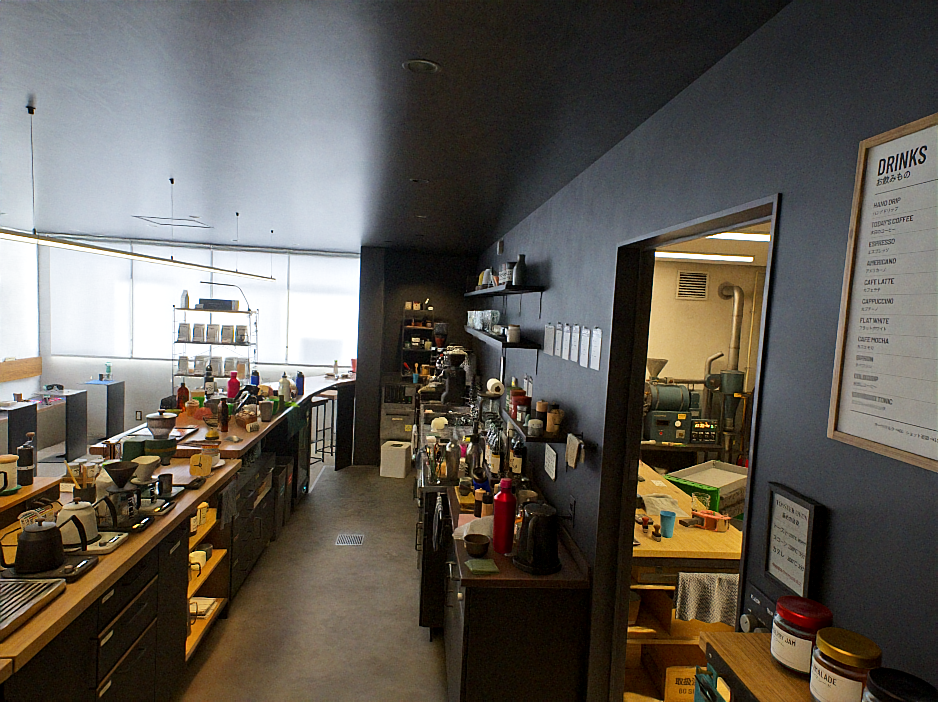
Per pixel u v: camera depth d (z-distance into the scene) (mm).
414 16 1271
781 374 1116
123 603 2137
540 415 2655
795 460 1067
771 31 1211
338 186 3185
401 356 6837
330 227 5006
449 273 7157
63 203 4535
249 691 2830
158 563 2412
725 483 4082
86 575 1958
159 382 7588
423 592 3274
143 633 2312
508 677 2207
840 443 960
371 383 6676
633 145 1958
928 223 801
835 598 960
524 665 2208
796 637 836
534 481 3243
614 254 2092
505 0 1187
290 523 4906
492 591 2173
